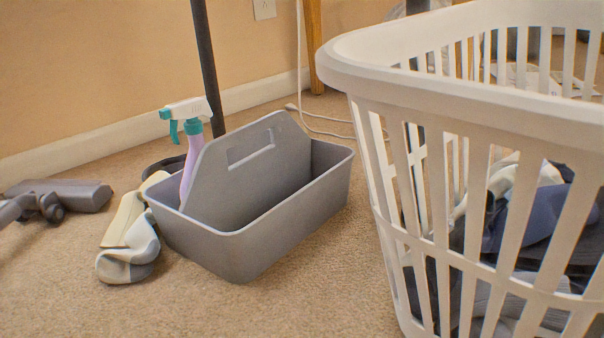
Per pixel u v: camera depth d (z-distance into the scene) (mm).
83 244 870
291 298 699
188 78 1371
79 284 760
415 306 545
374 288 705
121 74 1232
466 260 422
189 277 761
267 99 1582
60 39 1098
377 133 571
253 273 735
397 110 394
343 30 1735
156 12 1242
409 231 464
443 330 506
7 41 1019
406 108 385
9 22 1009
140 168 1169
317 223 855
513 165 631
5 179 1099
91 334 653
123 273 756
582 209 314
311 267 763
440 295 478
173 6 1269
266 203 893
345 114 1414
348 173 890
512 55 1853
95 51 1166
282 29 1546
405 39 584
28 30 1043
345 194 910
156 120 1332
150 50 1265
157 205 760
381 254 780
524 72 786
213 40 1387
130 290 739
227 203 806
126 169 1170
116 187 1081
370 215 893
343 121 1352
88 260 821
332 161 946
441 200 409
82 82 1168
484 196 371
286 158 910
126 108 1271
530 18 757
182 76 1356
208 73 1125
